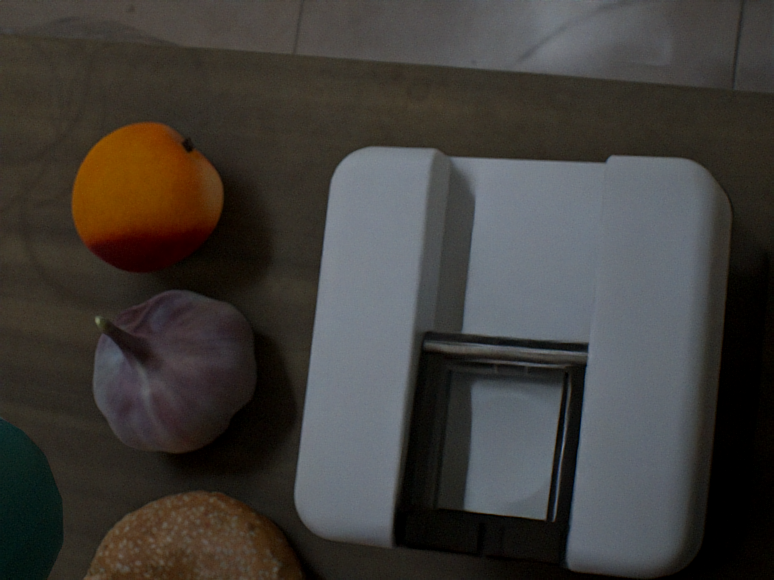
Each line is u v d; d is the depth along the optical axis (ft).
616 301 1.326
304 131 1.914
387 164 1.435
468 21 5.325
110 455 1.935
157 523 1.800
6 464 0.453
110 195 1.815
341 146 1.891
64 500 1.949
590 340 1.330
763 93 1.699
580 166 1.415
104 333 1.731
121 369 1.798
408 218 1.417
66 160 2.042
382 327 1.407
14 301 2.033
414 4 5.417
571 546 1.300
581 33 5.155
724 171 1.699
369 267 1.423
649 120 1.745
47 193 2.044
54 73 2.075
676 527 1.270
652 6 5.074
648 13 5.075
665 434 1.287
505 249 1.428
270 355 1.876
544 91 1.801
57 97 2.066
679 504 1.273
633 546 1.279
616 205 1.342
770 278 1.657
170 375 1.776
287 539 1.822
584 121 1.775
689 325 1.297
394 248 1.416
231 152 1.948
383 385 1.396
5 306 2.037
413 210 1.416
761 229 1.671
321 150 1.900
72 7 5.980
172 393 1.774
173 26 5.786
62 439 1.966
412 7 5.418
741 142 1.698
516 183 1.436
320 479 1.402
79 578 1.920
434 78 1.859
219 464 1.875
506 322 1.415
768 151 1.684
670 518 1.272
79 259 2.006
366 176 1.441
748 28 4.930
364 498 1.382
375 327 1.409
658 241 1.321
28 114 2.079
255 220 1.918
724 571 1.616
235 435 1.874
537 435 1.385
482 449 1.404
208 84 1.980
